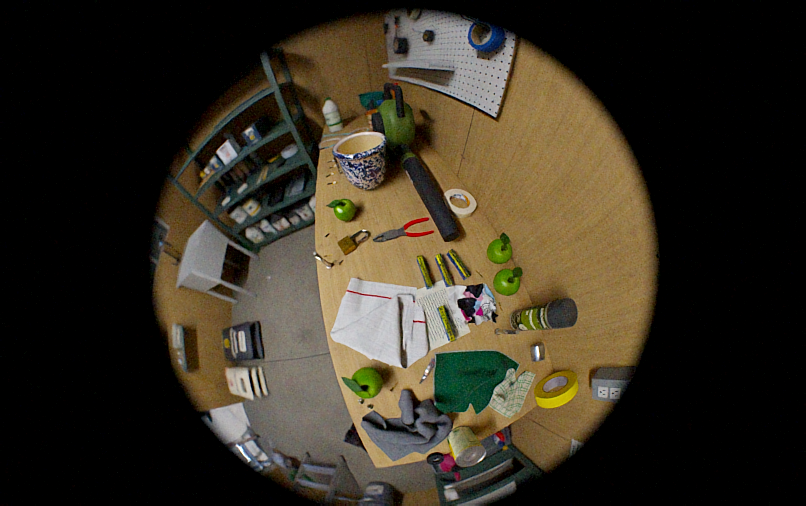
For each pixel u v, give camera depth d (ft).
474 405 0.970
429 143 2.419
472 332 1.263
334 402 3.183
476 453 0.582
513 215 1.326
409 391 1.058
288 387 3.246
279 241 5.228
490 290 1.380
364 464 2.283
